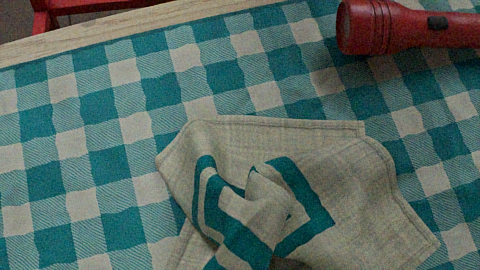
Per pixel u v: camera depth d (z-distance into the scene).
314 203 0.389
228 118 0.430
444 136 0.427
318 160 0.390
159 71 0.449
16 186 0.404
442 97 0.444
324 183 0.389
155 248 0.386
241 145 0.421
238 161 0.412
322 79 0.449
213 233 0.346
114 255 0.383
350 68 0.454
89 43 0.462
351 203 0.384
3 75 0.446
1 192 0.401
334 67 0.454
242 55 0.457
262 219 0.329
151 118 0.431
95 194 0.403
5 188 0.403
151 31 0.466
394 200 0.402
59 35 0.465
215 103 0.438
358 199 0.384
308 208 0.389
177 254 0.383
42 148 0.418
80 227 0.391
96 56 0.455
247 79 0.447
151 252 0.385
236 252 0.322
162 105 0.436
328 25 0.472
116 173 0.410
